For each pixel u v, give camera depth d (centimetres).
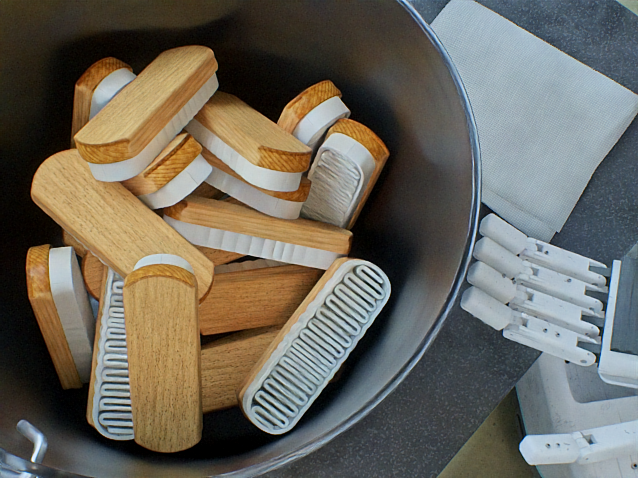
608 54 79.3
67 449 54.0
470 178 51.5
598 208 75.0
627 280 59.1
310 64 64.8
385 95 60.8
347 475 68.3
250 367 64.6
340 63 62.7
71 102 66.9
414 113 58.5
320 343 61.9
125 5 62.0
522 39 77.6
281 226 62.6
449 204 54.8
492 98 76.9
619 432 52.9
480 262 58.4
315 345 61.8
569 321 58.5
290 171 59.7
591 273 60.9
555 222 73.9
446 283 51.1
